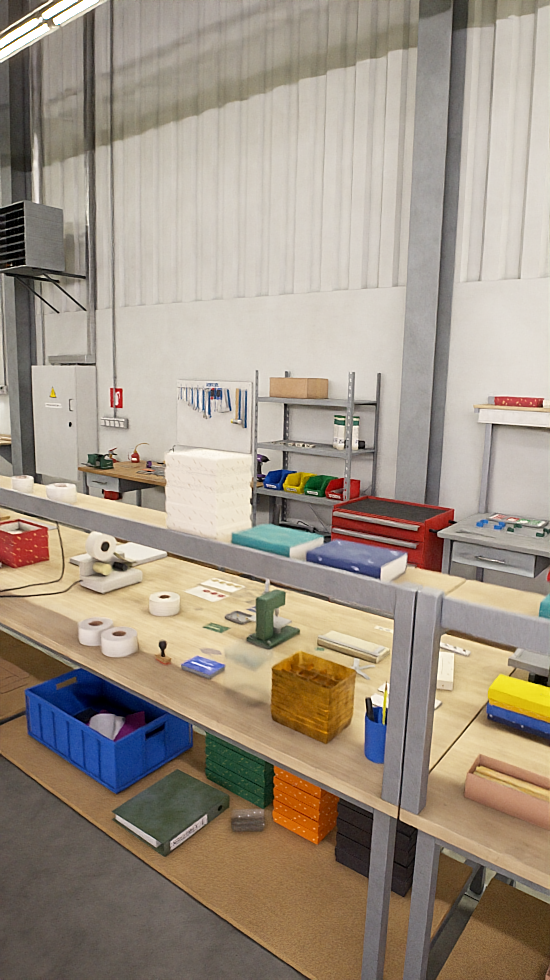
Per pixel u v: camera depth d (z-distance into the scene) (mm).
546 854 1106
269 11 4616
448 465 4208
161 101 5421
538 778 1251
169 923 1941
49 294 6768
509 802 1209
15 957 1791
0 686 2983
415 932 1284
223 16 4885
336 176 4432
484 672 1825
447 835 1172
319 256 4648
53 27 3797
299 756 1399
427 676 1155
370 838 1850
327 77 4359
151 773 2369
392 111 4101
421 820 1204
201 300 5439
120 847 2263
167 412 5840
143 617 2182
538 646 1047
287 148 4683
